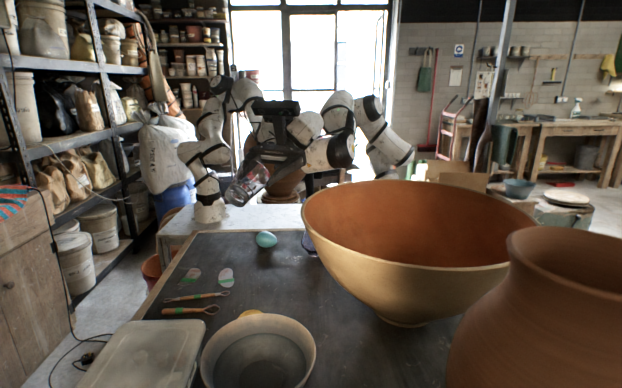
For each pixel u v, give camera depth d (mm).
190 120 4269
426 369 690
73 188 2020
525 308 296
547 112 4354
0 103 1533
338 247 620
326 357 723
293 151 794
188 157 1502
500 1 3918
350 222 997
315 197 908
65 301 1801
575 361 263
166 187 2791
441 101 4273
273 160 834
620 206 3632
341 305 891
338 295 933
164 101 3107
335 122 1066
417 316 659
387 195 1037
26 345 1539
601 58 4135
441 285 567
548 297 276
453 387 351
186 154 1499
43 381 1569
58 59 1888
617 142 4031
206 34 3763
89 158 2320
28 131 1765
